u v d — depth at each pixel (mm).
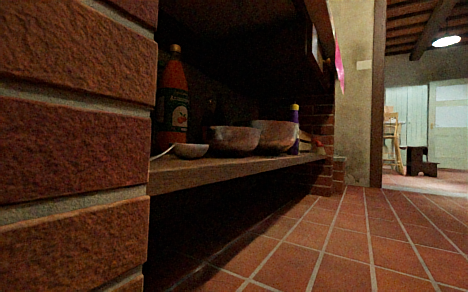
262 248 702
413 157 3174
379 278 564
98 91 157
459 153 4938
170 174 259
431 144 5201
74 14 143
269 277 548
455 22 4267
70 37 142
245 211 1090
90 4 155
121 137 175
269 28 895
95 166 159
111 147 168
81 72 148
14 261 121
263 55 904
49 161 135
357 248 731
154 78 200
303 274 567
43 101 133
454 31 4580
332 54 1201
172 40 910
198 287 498
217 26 966
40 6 128
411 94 5236
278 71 1008
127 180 181
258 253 668
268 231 845
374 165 1971
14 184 121
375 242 786
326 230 881
